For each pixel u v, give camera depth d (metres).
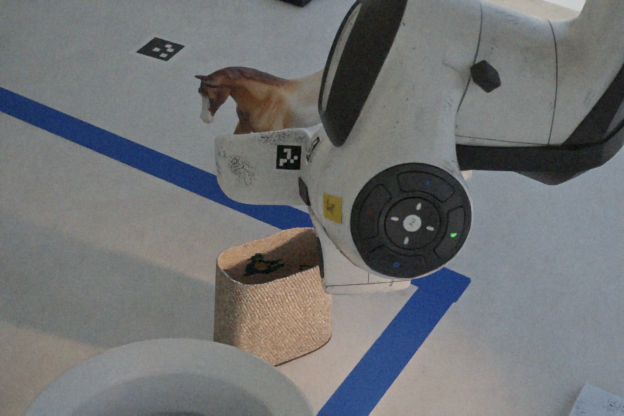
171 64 1.229
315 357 0.890
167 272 0.953
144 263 0.959
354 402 0.855
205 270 0.960
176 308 0.918
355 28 0.604
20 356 0.857
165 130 1.124
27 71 1.189
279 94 0.979
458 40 0.599
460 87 0.599
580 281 0.999
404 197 0.578
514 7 3.123
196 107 1.164
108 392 0.691
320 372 0.877
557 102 0.616
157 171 1.067
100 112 1.139
